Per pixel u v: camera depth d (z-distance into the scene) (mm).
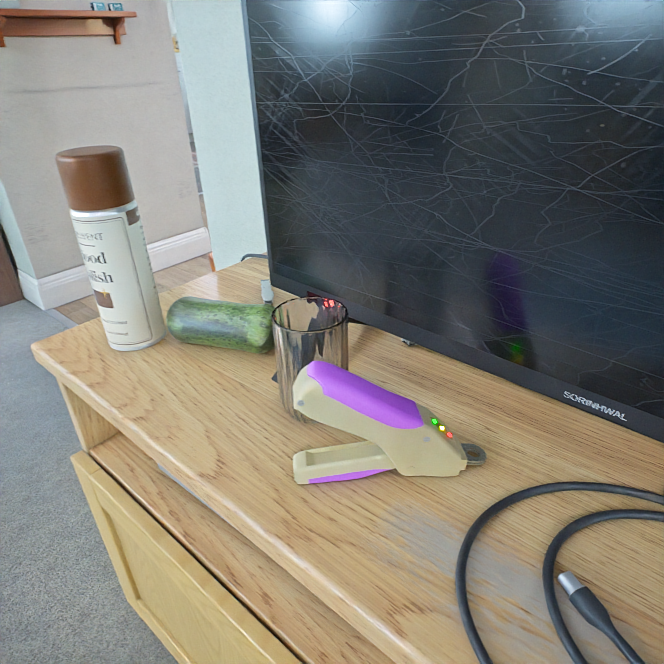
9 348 1709
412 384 497
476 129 344
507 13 303
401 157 394
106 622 869
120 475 624
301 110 448
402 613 298
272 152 495
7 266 1971
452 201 378
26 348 1705
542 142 317
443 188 379
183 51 833
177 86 2097
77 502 1106
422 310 440
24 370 1584
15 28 1612
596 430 430
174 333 565
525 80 310
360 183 433
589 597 289
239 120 809
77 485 1150
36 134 1761
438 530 347
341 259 486
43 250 1894
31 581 943
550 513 356
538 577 314
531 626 288
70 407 634
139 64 1953
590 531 342
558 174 318
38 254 1885
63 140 1831
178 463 415
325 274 511
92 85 1849
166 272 2253
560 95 300
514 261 362
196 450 426
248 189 863
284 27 425
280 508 369
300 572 334
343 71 401
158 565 573
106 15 1724
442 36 335
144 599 754
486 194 357
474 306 400
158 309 581
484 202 360
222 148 866
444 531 346
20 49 1652
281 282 570
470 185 363
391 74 372
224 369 533
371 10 363
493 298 386
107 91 1895
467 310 407
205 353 563
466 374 509
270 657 436
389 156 401
